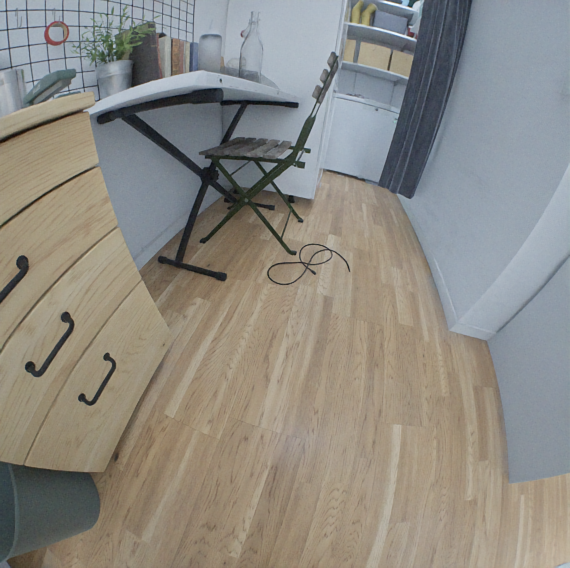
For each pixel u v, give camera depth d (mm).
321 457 425
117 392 334
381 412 514
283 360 614
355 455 428
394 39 1060
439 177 1024
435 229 1042
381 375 597
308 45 616
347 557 225
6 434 79
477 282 624
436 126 921
